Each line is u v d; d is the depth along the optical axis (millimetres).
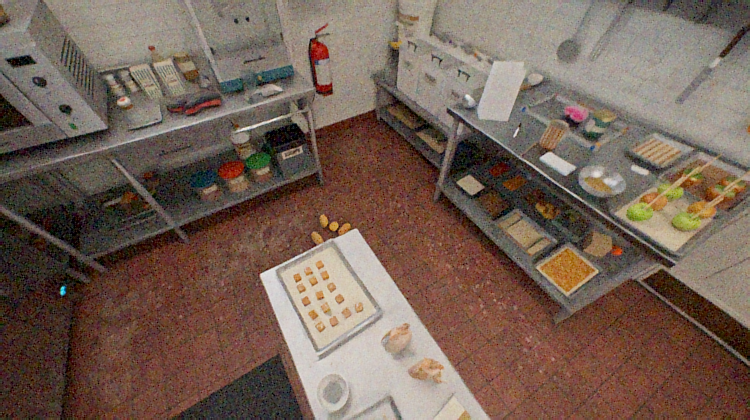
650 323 1711
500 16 1954
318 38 2144
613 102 1598
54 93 1280
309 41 2152
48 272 1591
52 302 1530
